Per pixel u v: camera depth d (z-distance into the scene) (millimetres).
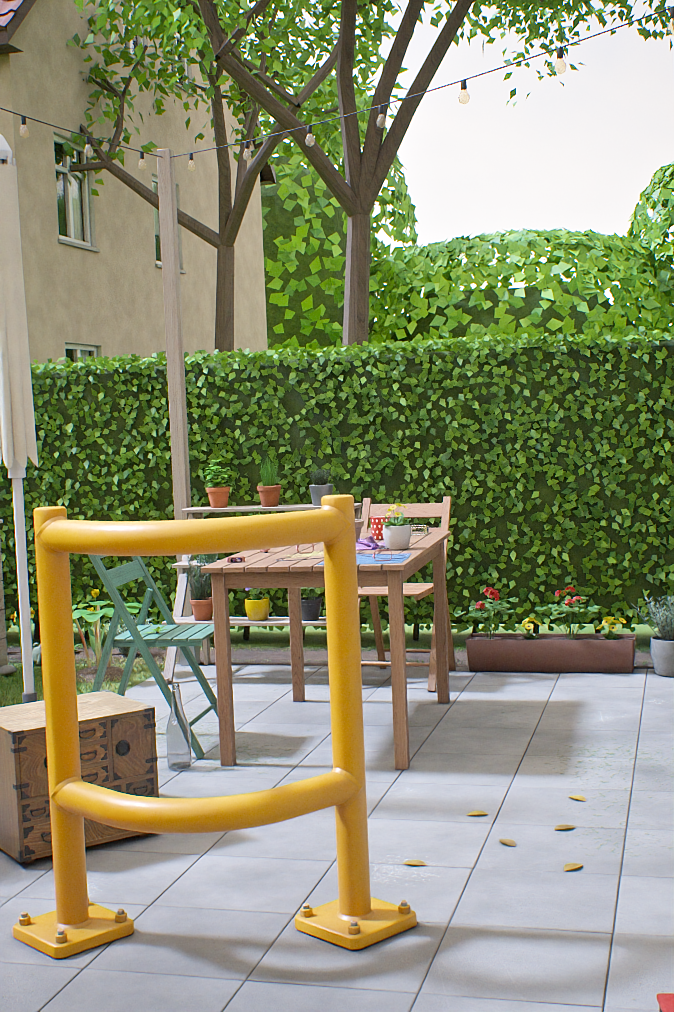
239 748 5105
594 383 6784
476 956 3087
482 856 3773
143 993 2960
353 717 3224
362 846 3248
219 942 3230
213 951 3177
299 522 3098
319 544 5425
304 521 3109
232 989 2962
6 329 4405
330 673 3237
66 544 3142
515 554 6921
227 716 4835
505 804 4252
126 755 3995
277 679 6407
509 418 6850
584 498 6812
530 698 5769
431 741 5092
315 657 6932
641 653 6678
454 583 7048
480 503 6959
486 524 6980
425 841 3920
